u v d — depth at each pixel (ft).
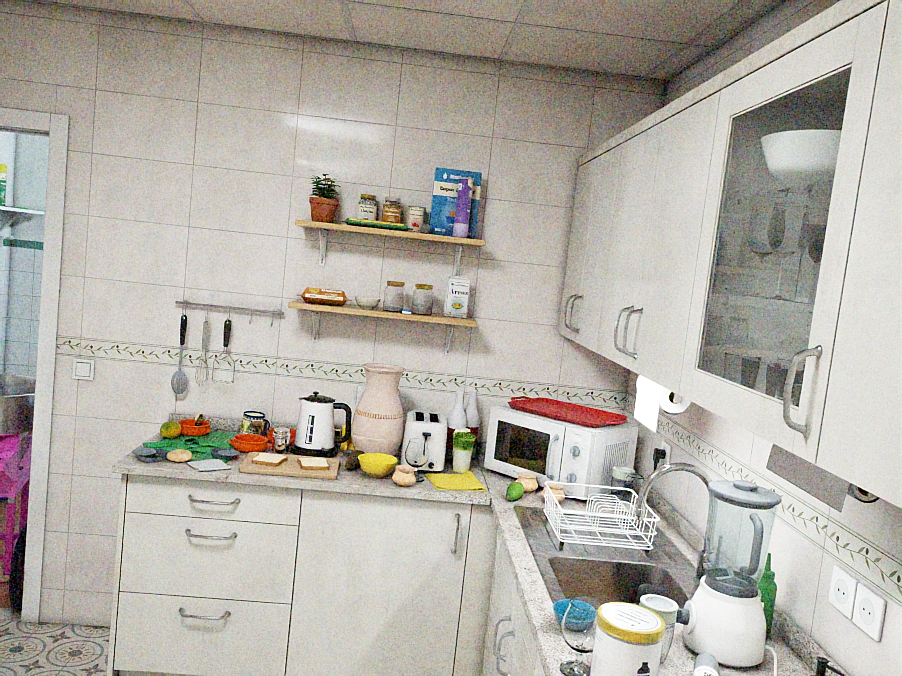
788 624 5.904
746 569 5.285
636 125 7.764
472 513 8.930
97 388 10.443
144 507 8.726
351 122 10.263
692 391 5.597
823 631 5.542
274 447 9.571
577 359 10.743
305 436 9.657
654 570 7.222
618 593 7.230
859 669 5.099
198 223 10.293
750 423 4.640
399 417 9.601
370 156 10.320
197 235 10.308
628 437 9.498
